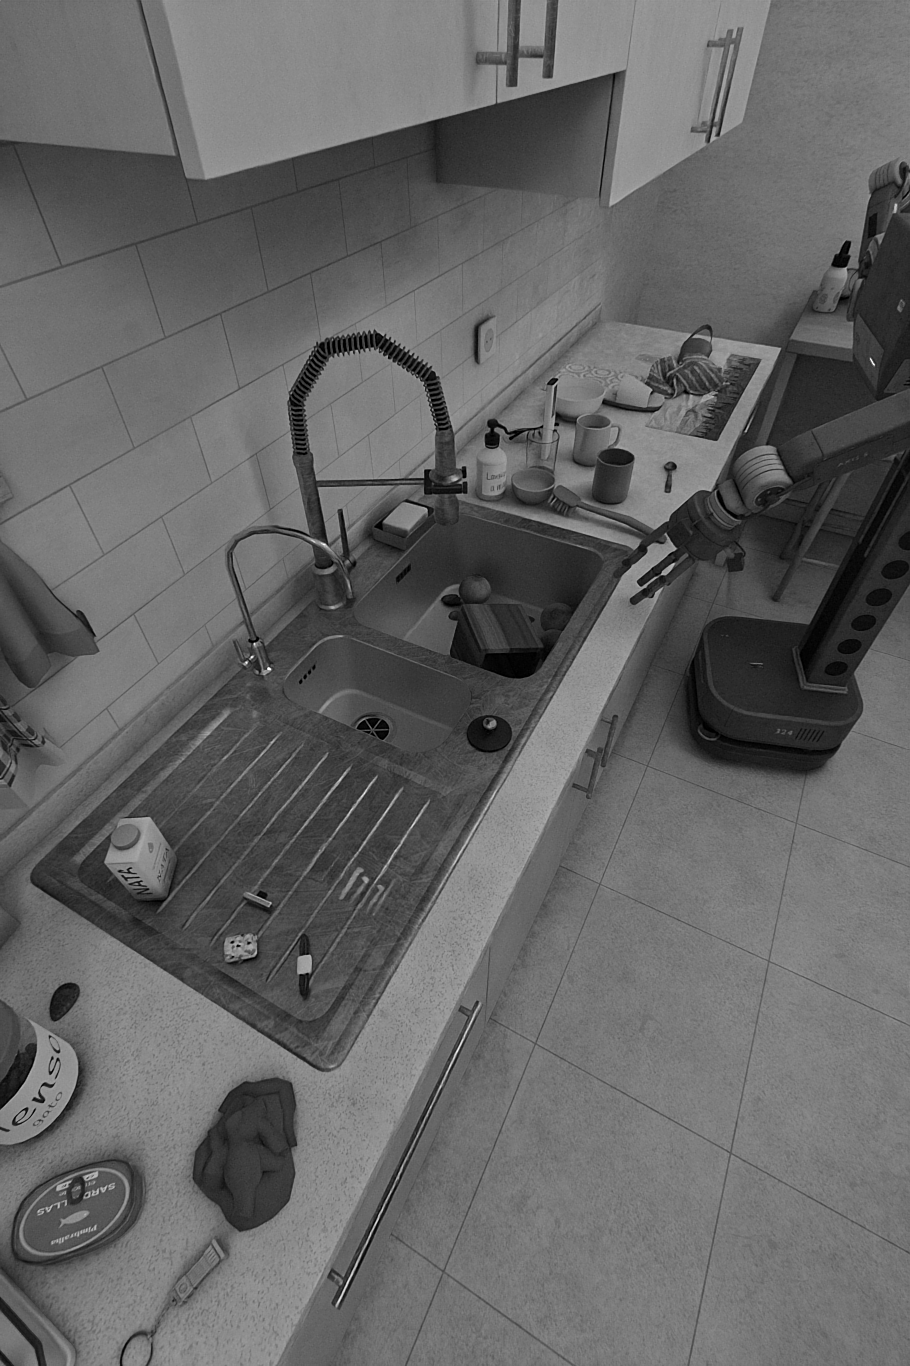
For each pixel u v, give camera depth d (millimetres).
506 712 1037
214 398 908
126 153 695
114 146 443
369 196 1047
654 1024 1548
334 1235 606
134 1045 717
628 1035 1532
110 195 695
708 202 2368
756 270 2433
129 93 413
